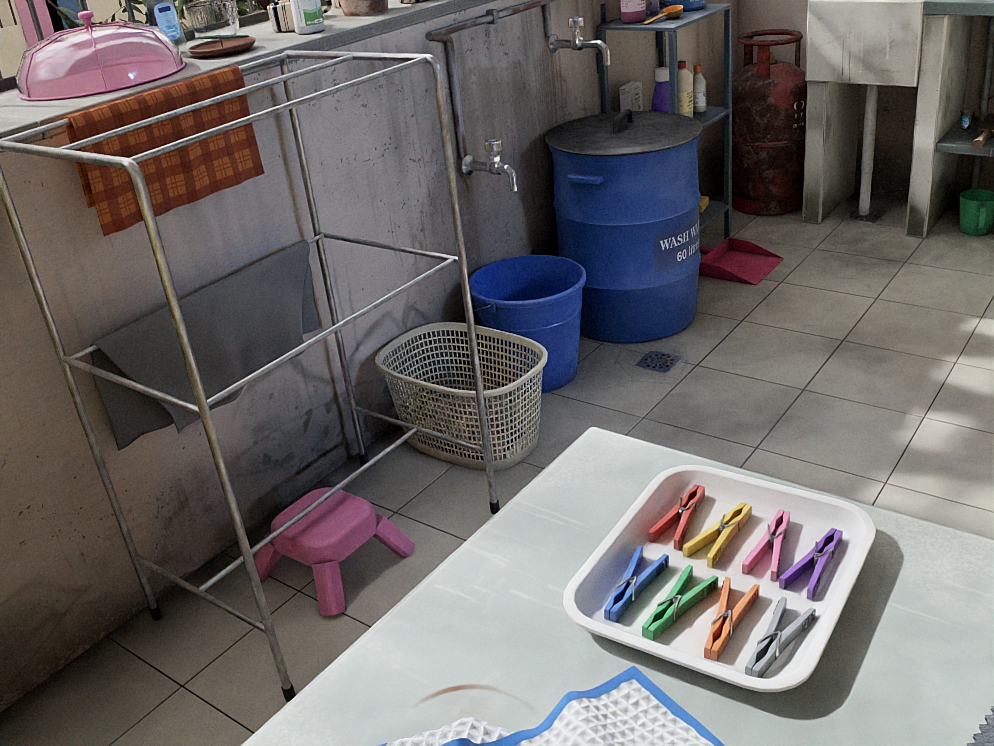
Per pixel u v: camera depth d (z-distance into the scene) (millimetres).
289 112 1929
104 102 1634
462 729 580
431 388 2157
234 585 1984
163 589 1979
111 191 1605
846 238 3262
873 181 3591
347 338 2272
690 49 3367
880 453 2155
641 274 2626
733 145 3463
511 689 627
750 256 3201
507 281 2660
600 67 2891
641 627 658
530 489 821
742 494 768
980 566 678
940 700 580
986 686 584
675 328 2753
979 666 599
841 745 560
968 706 573
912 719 570
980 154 2974
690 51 3370
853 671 608
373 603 1894
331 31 2042
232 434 2046
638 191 2516
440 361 2473
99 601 1856
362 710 623
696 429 2322
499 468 2248
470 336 1902
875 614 650
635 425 2369
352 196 2186
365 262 2267
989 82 3148
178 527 1979
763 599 669
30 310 1620
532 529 773
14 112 1635
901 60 2964
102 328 1741
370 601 1900
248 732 1633
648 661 636
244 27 2262
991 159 3302
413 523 2110
